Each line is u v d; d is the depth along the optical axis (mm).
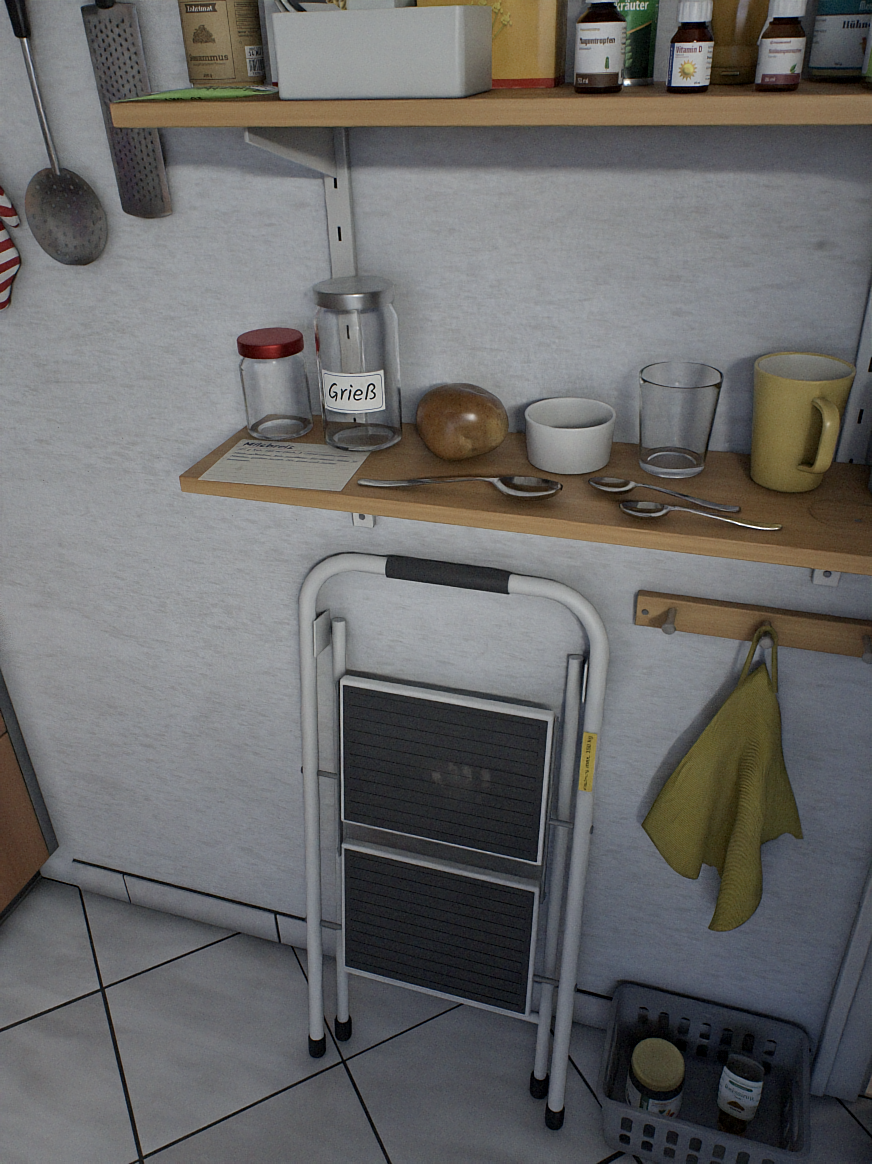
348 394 931
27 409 1213
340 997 1423
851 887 1181
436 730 1174
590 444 885
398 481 893
